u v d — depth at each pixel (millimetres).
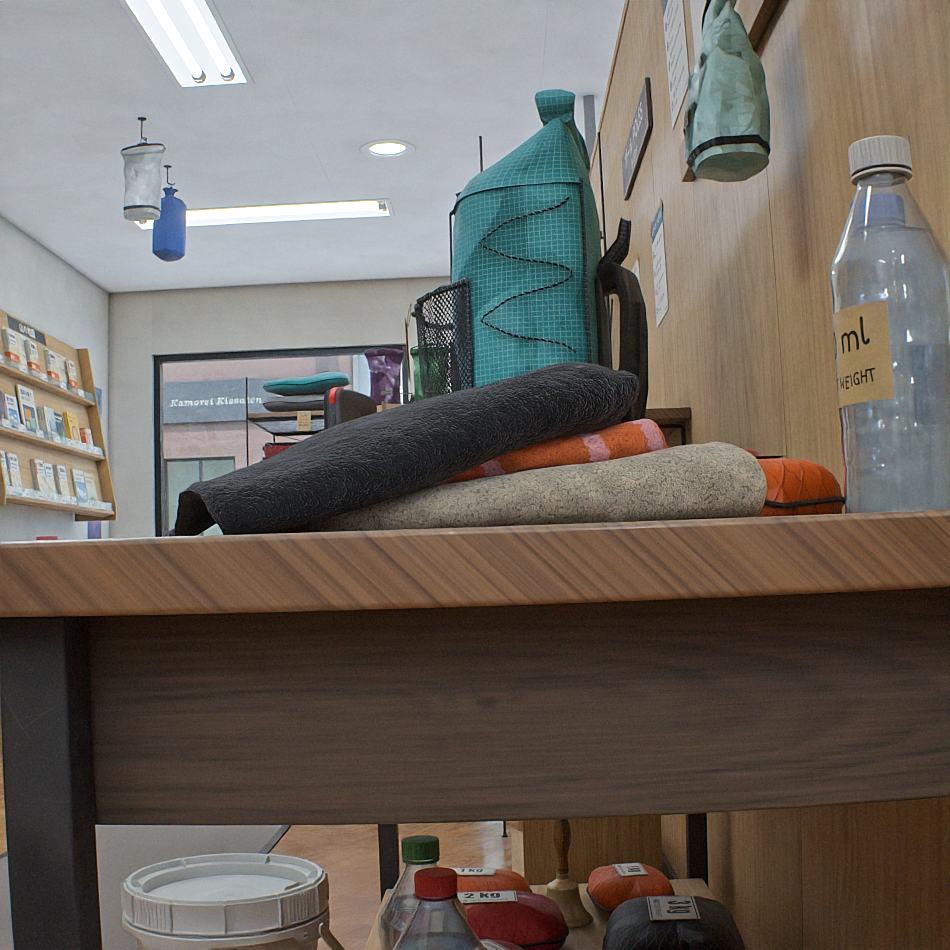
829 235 1165
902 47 913
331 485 475
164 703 505
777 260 1390
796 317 1315
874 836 1069
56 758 470
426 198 5561
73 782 473
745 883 1682
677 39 2001
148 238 6005
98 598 445
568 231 1533
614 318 3322
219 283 7016
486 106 4450
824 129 1157
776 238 1389
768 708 499
